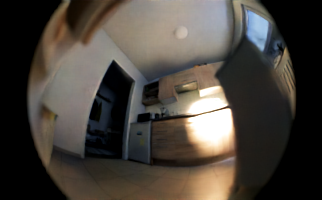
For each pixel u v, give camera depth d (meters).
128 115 1.808
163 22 1.327
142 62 2.319
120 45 1.741
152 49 1.956
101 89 2.731
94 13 0.125
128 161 1.232
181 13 1.108
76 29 0.136
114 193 0.232
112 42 1.555
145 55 2.111
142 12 1.087
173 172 0.820
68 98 0.599
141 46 1.856
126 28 1.368
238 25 0.772
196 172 0.693
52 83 0.313
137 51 1.977
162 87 2.195
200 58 2.131
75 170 0.209
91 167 0.458
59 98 0.442
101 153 1.219
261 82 0.161
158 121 1.515
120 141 3.040
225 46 1.588
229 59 0.375
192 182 0.472
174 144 1.194
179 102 2.139
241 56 0.273
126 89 3.494
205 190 0.282
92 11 0.111
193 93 2.072
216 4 0.675
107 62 1.418
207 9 0.878
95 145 1.849
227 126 0.933
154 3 0.922
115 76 2.746
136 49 1.920
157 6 0.988
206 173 0.582
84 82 0.900
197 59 2.176
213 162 0.823
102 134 2.114
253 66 0.201
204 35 1.489
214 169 0.609
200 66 1.963
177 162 1.073
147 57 2.173
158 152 1.229
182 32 1.456
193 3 0.842
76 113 0.701
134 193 0.309
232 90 0.373
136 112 2.106
